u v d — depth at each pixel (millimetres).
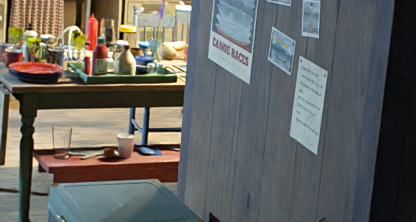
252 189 3126
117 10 8109
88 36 6068
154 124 7645
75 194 3294
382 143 2521
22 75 5250
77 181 5108
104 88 5320
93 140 7144
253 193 3120
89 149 5303
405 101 2516
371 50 2532
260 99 3066
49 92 5289
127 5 8094
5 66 5518
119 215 3148
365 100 2560
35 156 5215
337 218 2690
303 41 2830
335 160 2693
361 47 2571
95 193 3317
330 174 2717
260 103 3067
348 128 2633
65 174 5076
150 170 5240
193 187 3524
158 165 5237
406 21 2464
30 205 5860
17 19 7799
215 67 3345
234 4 3206
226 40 3263
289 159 2915
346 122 2641
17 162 6565
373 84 2527
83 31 8473
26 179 5334
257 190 3096
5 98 5149
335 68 2684
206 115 3416
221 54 3298
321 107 2748
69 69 5420
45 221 5646
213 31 3349
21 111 5260
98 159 5187
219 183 3336
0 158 5212
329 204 2725
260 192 3079
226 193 3290
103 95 5396
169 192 3381
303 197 2848
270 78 3007
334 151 2697
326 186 2737
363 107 2569
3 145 5202
